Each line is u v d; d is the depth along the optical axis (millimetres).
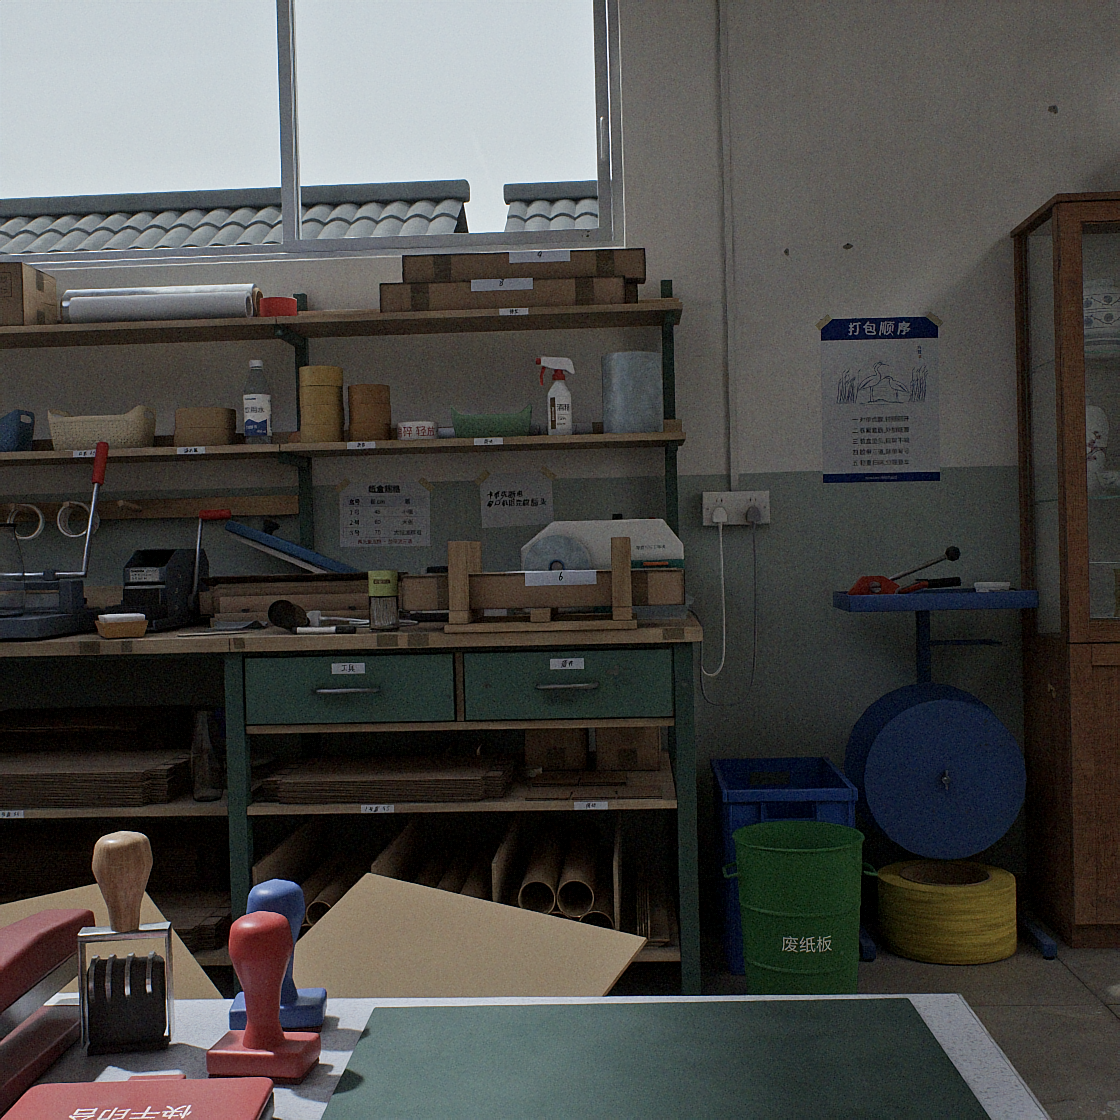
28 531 3494
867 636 3382
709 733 3407
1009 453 3357
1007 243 3350
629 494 3409
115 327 3189
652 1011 597
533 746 3099
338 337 3443
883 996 616
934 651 3374
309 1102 515
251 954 532
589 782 2878
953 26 3349
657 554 3193
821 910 2601
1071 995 2744
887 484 3374
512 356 3420
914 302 3364
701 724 3408
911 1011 588
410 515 3438
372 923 1534
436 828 3448
